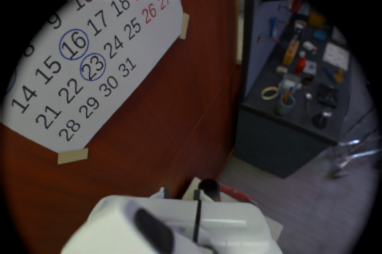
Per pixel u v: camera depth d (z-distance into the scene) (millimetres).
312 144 765
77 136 234
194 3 310
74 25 164
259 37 585
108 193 353
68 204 271
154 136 407
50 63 163
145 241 84
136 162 391
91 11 170
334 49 844
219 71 561
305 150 838
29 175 195
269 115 766
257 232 164
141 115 337
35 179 204
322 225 1237
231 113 945
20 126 163
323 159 1430
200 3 325
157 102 361
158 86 341
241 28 718
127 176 385
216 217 185
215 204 210
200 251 106
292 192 1389
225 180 1548
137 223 88
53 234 264
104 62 216
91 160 278
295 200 1359
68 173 249
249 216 191
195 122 578
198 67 438
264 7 503
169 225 151
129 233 83
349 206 1233
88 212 322
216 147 999
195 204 206
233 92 802
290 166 1082
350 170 1337
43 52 151
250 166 1550
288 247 1237
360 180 1282
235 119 1105
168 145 487
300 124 711
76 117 220
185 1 289
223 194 721
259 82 854
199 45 395
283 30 954
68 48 172
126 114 302
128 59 244
